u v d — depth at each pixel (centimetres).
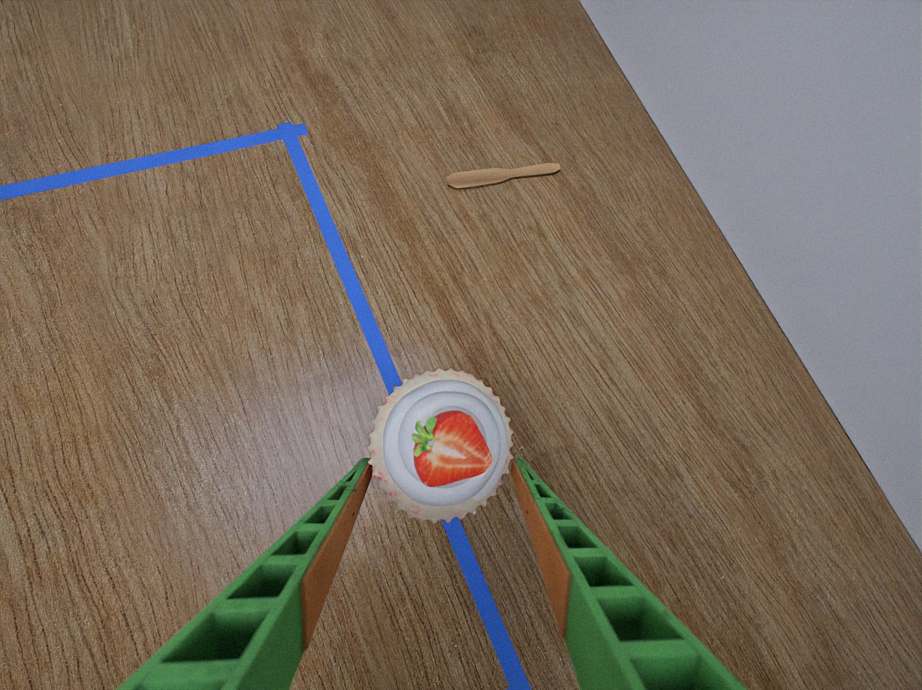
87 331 27.8
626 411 33.4
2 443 25.2
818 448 35.6
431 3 42.8
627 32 42.5
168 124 33.4
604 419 32.8
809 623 31.0
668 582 30.0
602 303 35.9
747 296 39.1
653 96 42.4
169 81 34.6
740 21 32.0
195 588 24.8
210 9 37.5
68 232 29.5
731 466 33.6
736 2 31.7
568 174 39.5
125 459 26.1
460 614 27.0
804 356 37.5
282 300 30.9
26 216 29.3
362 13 40.7
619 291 36.6
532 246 36.4
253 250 31.6
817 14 27.4
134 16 35.8
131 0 36.2
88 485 25.3
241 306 30.2
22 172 30.2
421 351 31.7
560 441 31.6
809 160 31.1
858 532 34.0
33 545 24.0
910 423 31.4
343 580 26.3
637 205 39.9
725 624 29.9
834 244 31.7
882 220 28.3
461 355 32.2
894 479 34.2
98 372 27.2
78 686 22.6
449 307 33.2
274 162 34.1
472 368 32.0
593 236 37.9
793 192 33.0
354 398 29.7
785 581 31.6
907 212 26.9
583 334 34.7
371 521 27.6
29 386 26.3
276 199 33.2
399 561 27.2
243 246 31.5
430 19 42.1
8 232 28.8
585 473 31.2
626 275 37.3
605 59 45.2
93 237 29.7
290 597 7.2
